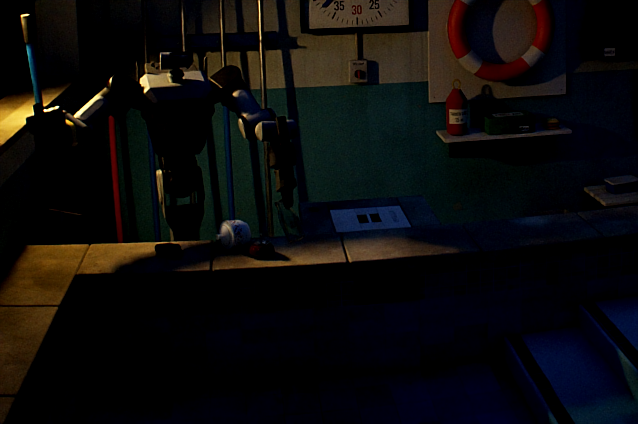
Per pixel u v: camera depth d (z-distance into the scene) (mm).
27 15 3261
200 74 3271
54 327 2285
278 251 2882
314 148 4684
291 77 4633
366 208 3349
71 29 4214
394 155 4766
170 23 4498
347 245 2939
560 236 2968
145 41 4344
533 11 4823
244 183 4631
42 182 3323
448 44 4752
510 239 2960
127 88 3106
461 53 4661
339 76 4678
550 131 4687
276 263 2771
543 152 4920
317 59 4650
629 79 4980
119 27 4451
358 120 4715
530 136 4662
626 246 2985
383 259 2810
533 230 3043
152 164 4344
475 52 4782
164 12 4488
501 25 4797
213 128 4579
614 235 2954
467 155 4840
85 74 4372
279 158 2787
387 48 4713
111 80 3088
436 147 4804
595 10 4821
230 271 2721
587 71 4929
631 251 2990
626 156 5017
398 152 4768
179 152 3211
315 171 4695
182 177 3259
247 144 4618
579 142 4955
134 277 2666
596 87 4947
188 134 3190
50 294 2455
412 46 4736
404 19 4664
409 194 4798
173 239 3238
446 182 4831
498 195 4892
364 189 4751
